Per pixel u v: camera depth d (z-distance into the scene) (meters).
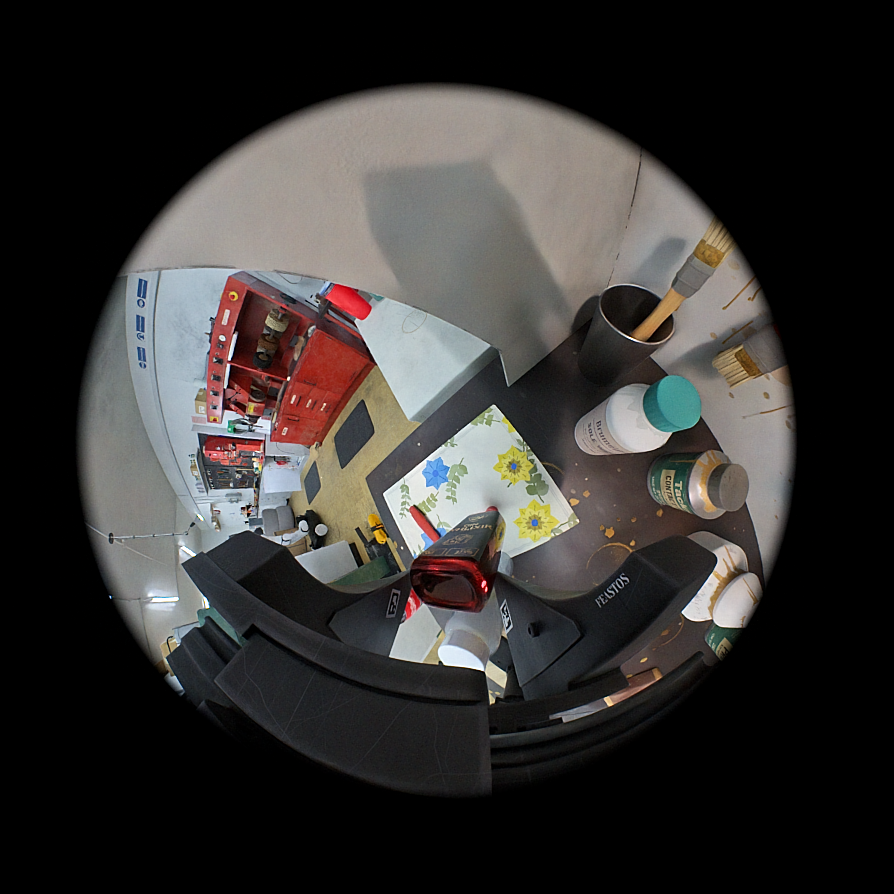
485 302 0.096
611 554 0.140
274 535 2.462
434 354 0.321
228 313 0.652
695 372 0.074
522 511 0.212
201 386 0.930
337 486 2.085
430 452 0.303
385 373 0.394
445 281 0.073
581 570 0.157
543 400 0.213
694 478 0.063
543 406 0.213
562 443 0.196
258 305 0.906
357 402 1.995
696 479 0.062
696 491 0.060
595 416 0.123
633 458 0.143
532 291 0.100
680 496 0.076
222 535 2.940
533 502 0.206
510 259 0.071
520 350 0.169
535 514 0.203
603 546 0.148
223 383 0.991
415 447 0.321
